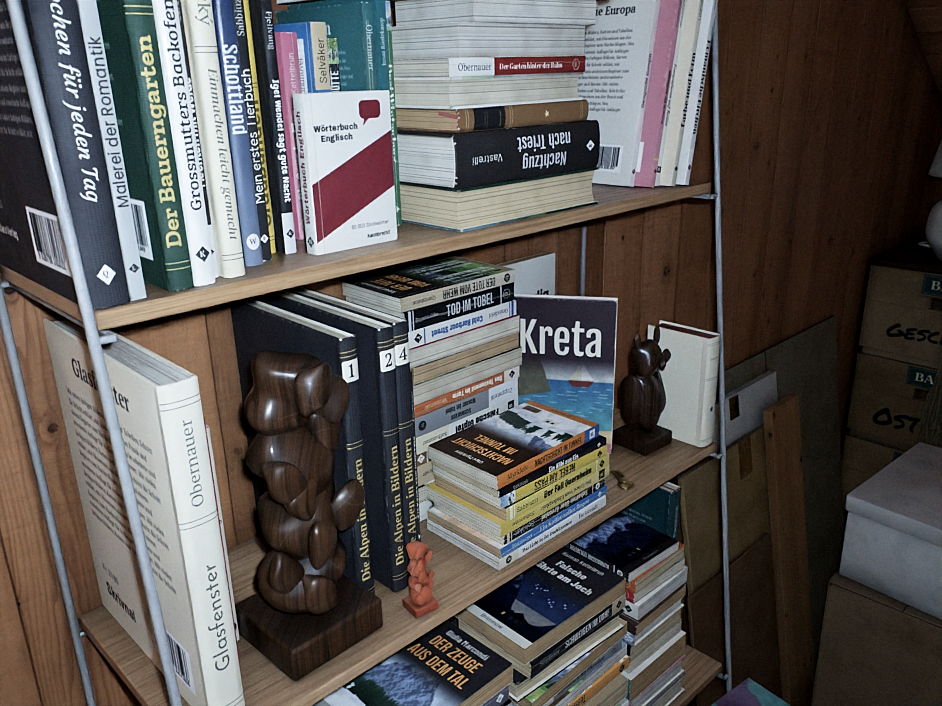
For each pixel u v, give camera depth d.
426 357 0.896
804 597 1.861
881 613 1.632
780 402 1.742
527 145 0.800
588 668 0.968
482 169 0.764
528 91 0.810
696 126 0.999
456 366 0.933
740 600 1.681
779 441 1.728
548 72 0.809
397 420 0.771
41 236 0.574
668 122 0.998
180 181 0.568
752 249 1.628
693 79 0.989
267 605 0.757
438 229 0.781
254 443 0.678
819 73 1.653
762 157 1.569
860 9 1.716
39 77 0.497
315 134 0.656
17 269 0.641
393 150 0.779
